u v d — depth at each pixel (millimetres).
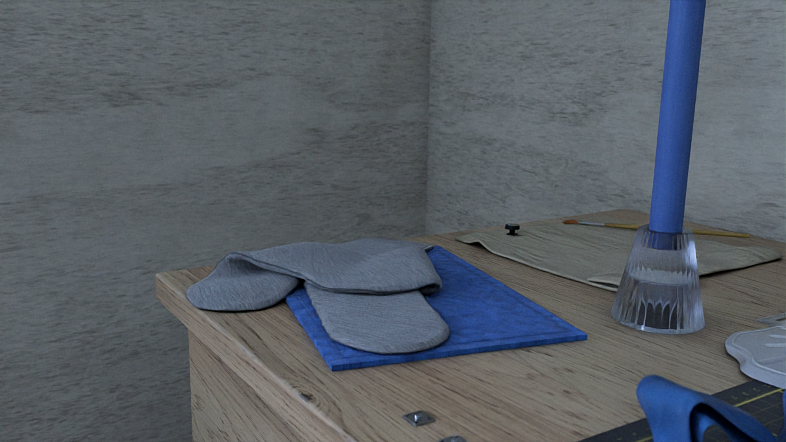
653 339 486
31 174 971
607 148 981
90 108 996
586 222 825
